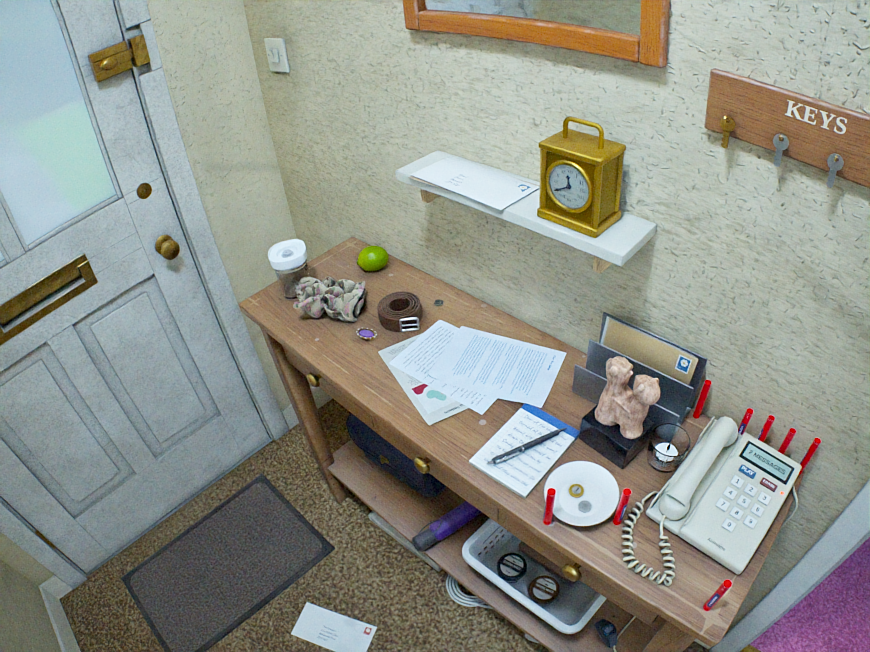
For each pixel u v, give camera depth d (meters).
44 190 1.041
